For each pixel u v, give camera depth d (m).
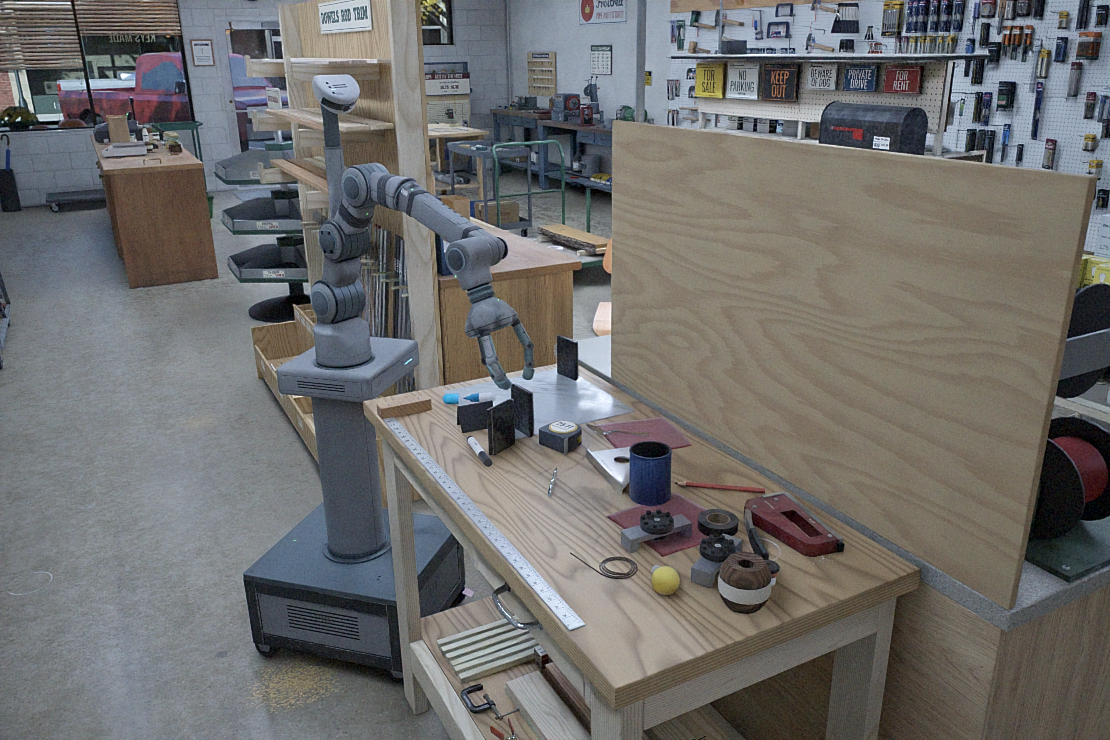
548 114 11.167
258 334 4.857
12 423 4.385
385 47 3.350
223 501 3.592
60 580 3.070
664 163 1.950
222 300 6.498
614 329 2.270
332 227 2.267
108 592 2.997
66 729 2.392
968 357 1.339
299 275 5.761
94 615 2.876
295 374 2.406
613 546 1.545
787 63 4.664
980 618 1.402
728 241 1.799
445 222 2.038
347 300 2.369
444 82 12.115
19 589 3.022
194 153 11.295
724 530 1.557
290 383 2.419
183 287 6.874
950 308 1.353
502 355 3.575
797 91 4.608
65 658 2.673
